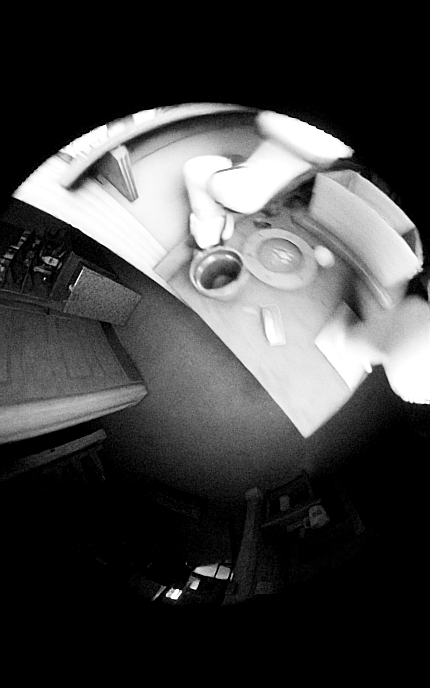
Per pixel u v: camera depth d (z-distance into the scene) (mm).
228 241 446
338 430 981
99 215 185
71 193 86
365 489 667
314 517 451
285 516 643
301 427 371
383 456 670
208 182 121
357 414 920
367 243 191
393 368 100
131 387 1395
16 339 471
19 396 370
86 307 1104
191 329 1428
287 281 374
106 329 1604
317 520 406
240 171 96
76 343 1057
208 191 140
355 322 314
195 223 250
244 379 1278
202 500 1319
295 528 517
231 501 1256
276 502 965
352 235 224
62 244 1051
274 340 392
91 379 987
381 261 184
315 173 223
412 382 61
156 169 158
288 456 1122
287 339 393
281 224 386
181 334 1458
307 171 55
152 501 1176
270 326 399
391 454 602
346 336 299
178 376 1459
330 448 989
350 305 325
